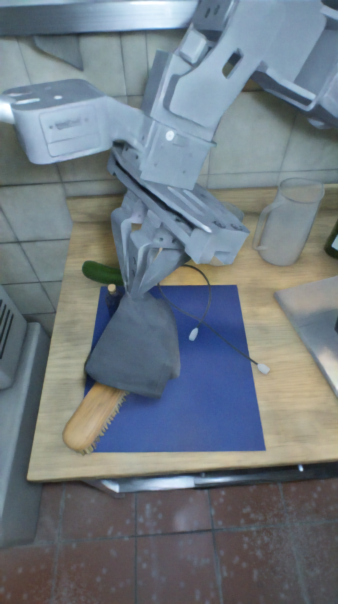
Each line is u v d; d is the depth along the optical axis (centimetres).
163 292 74.4
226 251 19.5
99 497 124.7
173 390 59.9
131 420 56.7
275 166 82.7
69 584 108.9
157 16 32.6
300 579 108.7
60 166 79.0
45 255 103.8
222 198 87.2
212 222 18.3
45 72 62.5
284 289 72.7
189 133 19.6
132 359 30.3
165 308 35.7
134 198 23.8
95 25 32.9
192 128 19.5
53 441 55.0
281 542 115.0
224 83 17.1
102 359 31.1
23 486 101.8
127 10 32.1
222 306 71.7
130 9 32.0
